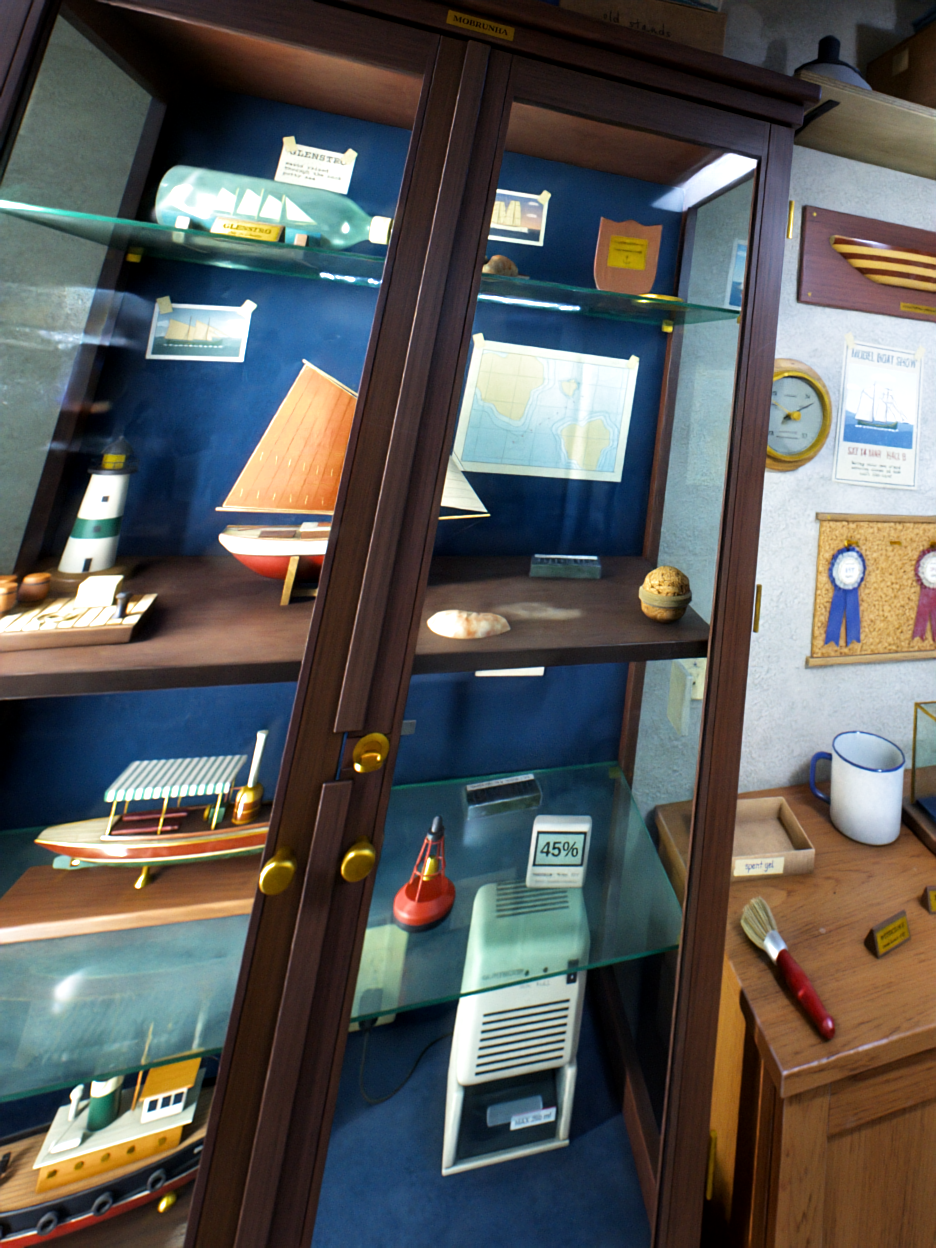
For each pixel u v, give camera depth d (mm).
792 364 1275
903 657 1282
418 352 664
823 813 1091
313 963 564
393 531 633
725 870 713
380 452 644
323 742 594
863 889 932
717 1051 802
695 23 961
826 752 1105
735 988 772
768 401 813
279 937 563
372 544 625
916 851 1023
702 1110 670
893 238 1418
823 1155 685
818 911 884
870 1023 734
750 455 793
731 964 790
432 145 704
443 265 684
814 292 1323
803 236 1337
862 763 1142
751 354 813
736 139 848
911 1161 727
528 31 754
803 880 937
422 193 693
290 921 568
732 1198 727
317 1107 557
